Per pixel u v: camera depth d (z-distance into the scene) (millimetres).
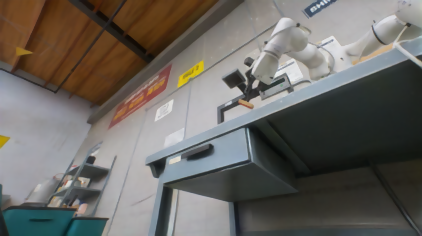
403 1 563
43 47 4350
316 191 952
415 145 765
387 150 808
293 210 976
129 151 2791
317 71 800
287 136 687
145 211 1796
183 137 1980
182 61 3272
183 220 1429
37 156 4480
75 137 5251
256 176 586
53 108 5101
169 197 775
